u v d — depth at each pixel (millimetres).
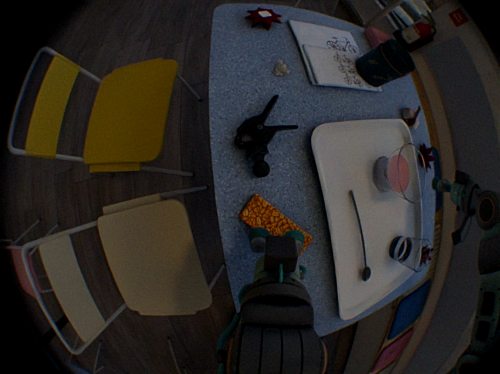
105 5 577
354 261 360
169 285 547
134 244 519
